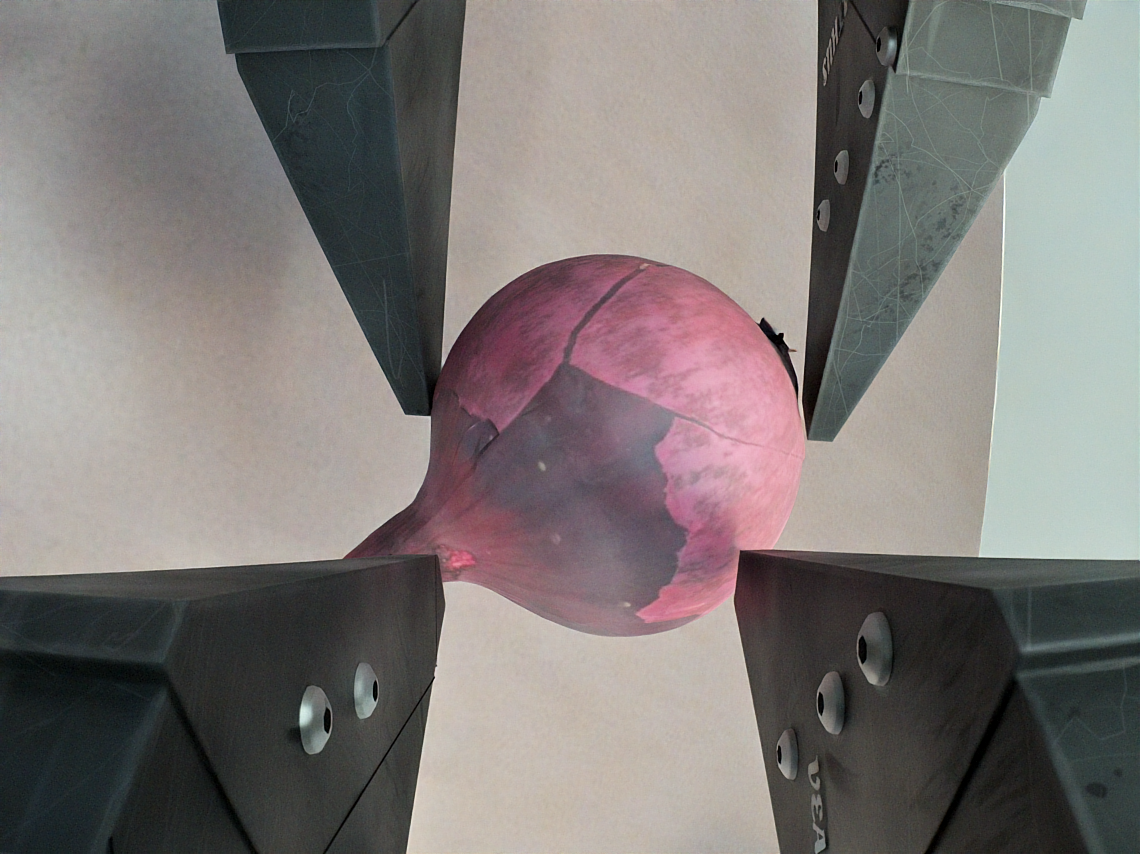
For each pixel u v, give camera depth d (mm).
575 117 338
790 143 420
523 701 329
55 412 227
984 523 550
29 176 218
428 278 163
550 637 336
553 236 333
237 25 118
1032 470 528
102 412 235
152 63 239
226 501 259
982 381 546
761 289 406
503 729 323
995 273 558
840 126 150
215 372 257
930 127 124
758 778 416
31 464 223
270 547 268
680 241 374
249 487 264
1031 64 112
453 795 310
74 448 230
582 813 348
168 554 248
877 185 132
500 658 322
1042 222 544
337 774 77
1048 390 527
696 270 380
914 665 61
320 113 131
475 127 310
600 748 353
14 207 216
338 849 75
